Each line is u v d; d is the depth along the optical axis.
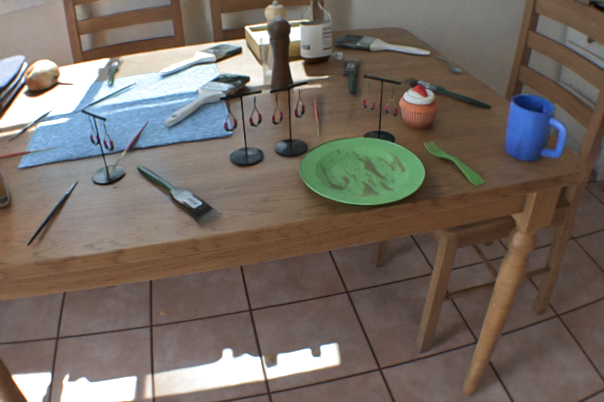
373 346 1.409
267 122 0.954
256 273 1.689
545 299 1.406
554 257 1.303
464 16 1.936
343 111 0.983
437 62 1.218
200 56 1.253
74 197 0.767
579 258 1.650
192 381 1.327
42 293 0.740
